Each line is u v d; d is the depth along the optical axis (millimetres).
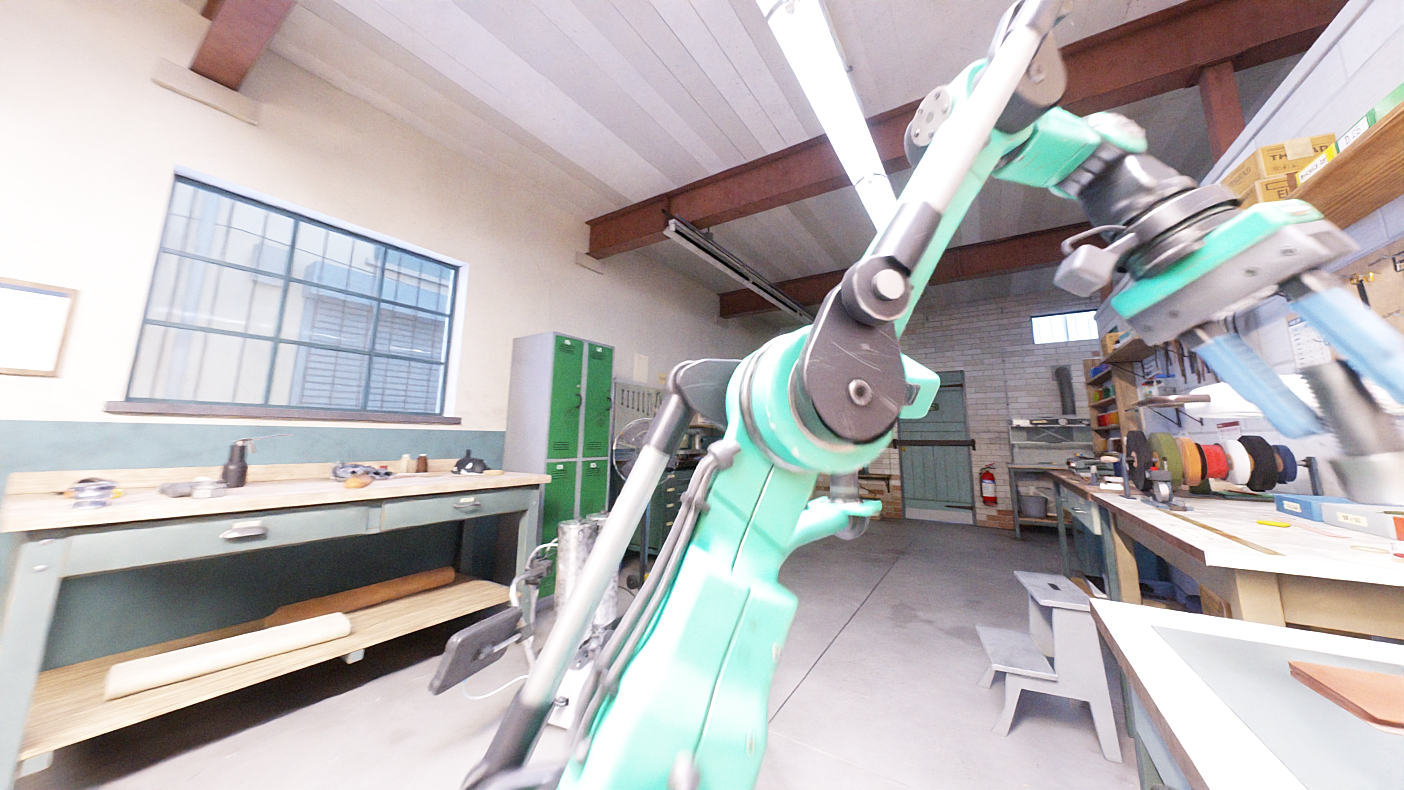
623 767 138
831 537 4904
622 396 4139
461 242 2971
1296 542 871
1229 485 1781
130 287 1792
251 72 2152
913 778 1408
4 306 1548
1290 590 766
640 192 3458
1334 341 203
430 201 2821
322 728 1623
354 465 2134
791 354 174
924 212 166
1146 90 2017
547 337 3021
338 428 2330
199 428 1919
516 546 2886
